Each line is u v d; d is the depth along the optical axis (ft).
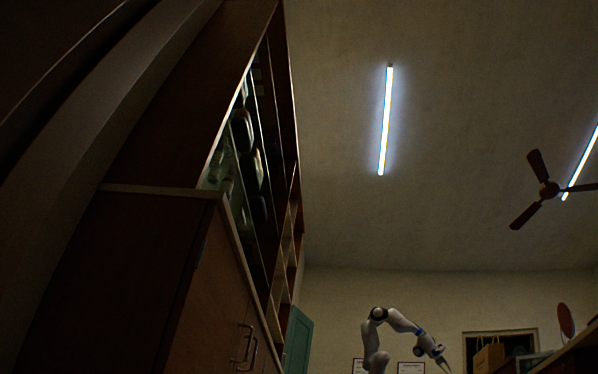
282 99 6.123
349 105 10.432
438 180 11.827
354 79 9.808
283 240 7.172
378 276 15.826
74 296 2.036
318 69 9.786
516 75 8.594
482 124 9.958
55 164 1.050
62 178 1.087
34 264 1.992
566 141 9.594
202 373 2.232
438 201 12.516
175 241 2.266
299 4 8.552
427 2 7.861
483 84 9.054
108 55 1.273
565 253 13.448
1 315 1.672
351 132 11.097
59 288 2.080
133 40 1.425
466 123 10.061
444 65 8.950
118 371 1.704
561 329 5.069
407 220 13.486
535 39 7.717
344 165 12.084
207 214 2.397
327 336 14.247
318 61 9.613
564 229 12.388
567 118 9.031
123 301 2.001
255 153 4.921
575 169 10.242
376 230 14.179
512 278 14.610
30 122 0.971
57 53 0.901
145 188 2.586
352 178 12.434
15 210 0.885
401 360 13.100
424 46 8.705
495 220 12.708
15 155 0.906
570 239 12.747
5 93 0.737
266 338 4.198
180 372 1.904
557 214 11.883
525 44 7.903
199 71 3.637
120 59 1.353
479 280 14.883
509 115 9.520
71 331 1.872
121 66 1.366
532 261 14.177
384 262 15.660
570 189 9.009
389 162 11.664
